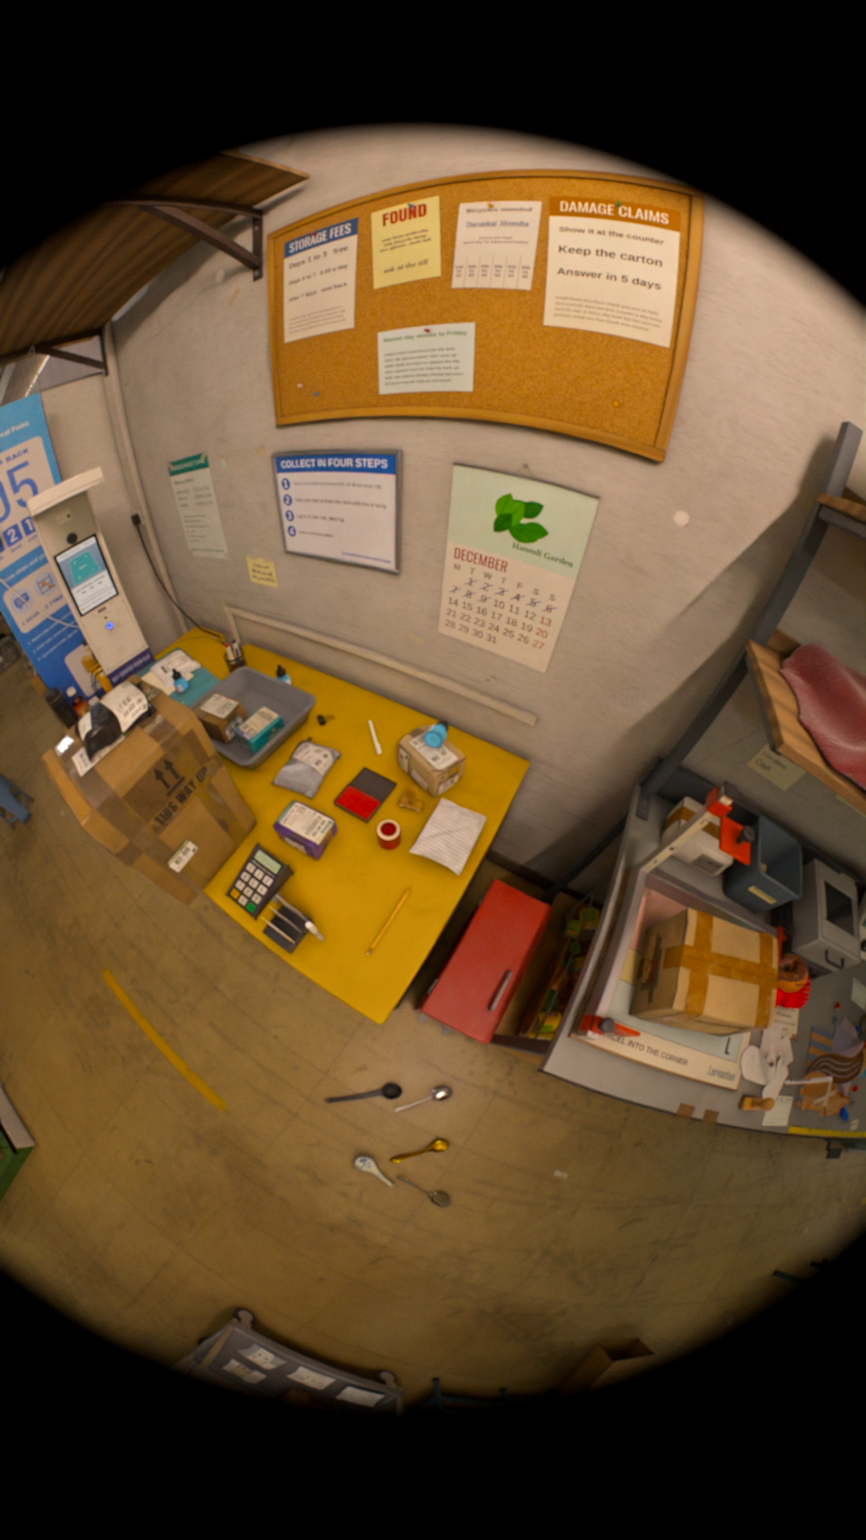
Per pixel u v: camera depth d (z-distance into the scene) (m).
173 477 0.931
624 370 0.300
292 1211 0.686
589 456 0.458
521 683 0.918
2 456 0.403
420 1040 1.181
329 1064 1.105
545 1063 0.503
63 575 0.784
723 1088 0.396
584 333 0.277
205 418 0.697
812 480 0.240
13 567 0.662
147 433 0.802
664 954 0.513
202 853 0.741
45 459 0.546
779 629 0.450
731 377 0.210
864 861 0.528
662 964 0.504
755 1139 0.662
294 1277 0.461
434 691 1.108
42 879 1.408
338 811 0.950
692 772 0.785
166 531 1.180
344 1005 1.256
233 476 0.841
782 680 0.388
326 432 0.638
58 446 0.664
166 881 0.663
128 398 0.683
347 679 1.288
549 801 1.172
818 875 0.510
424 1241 0.630
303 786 0.960
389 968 0.716
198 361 0.534
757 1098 0.353
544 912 0.988
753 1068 0.408
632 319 0.218
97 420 0.728
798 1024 0.439
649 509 0.470
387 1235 0.647
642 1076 0.458
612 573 0.599
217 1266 0.426
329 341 0.435
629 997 0.551
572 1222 0.633
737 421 0.262
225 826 0.786
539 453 0.499
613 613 0.656
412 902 0.809
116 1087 0.879
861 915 0.435
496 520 0.644
